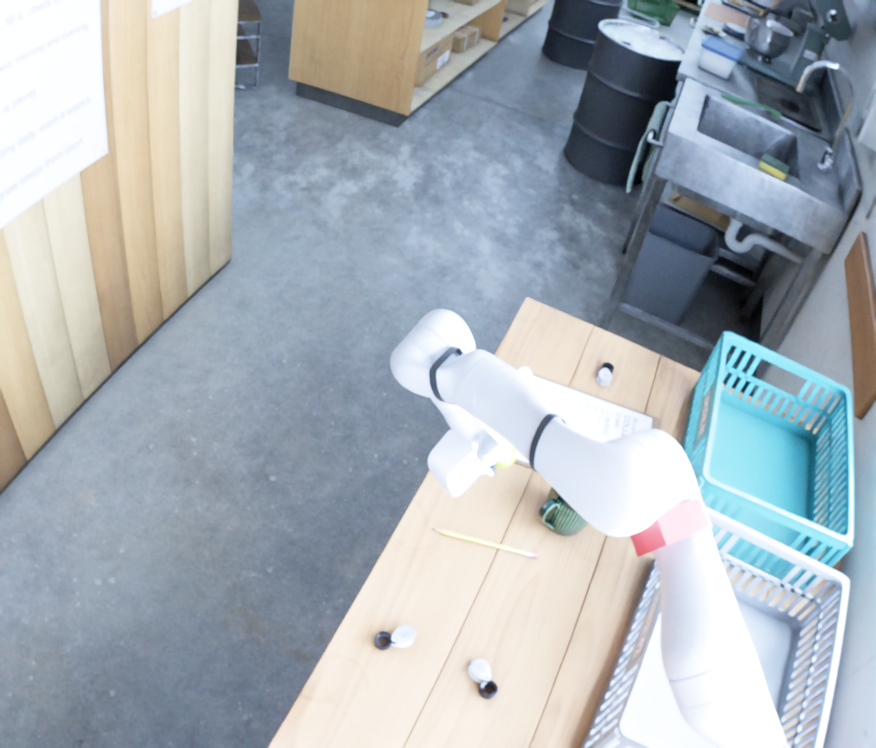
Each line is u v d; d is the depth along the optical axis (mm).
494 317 2805
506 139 3813
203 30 1984
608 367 1504
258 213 3039
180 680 1702
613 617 1119
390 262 2936
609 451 680
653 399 1467
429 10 3766
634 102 3336
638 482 657
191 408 2294
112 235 2028
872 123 1836
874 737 860
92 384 2227
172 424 2240
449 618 1083
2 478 1929
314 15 3465
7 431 1886
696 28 3119
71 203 1794
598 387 1466
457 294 2863
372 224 3095
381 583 1107
